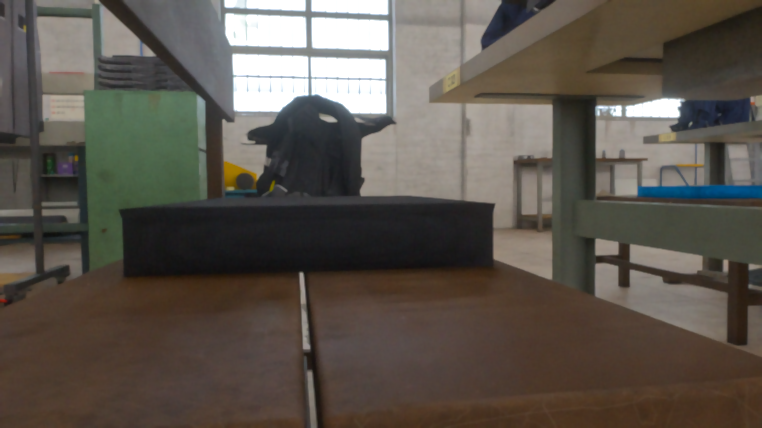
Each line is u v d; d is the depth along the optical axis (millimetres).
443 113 6137
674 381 156
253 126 5767
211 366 176
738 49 687
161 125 2305
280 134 950
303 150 823
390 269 376
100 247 2282
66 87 2665
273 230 361
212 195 1094
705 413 153
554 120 1263
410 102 6063
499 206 6178
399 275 351
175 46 599
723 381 158
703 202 1787
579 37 751
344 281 331
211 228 358
